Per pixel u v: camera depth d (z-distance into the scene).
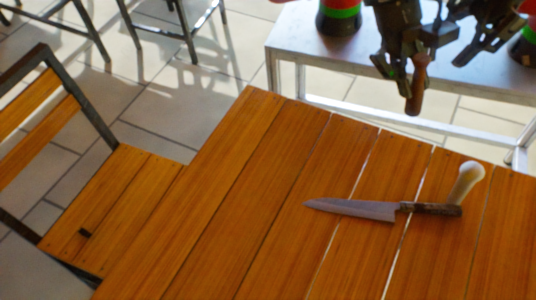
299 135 1.079
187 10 2.620
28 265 1.692
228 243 0.916
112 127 2.089
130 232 1.246
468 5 0.665
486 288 0.830
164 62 2.350
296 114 1.122
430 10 1.361
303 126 1.096
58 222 1.284
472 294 0.825
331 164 1.020
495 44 0.626
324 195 0.970
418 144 1.038
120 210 1.293
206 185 1.008
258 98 1.166
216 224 0.945
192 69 2.301
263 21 2.508
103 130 1.374
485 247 0.877
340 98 2.101
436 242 0.888
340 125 1.090
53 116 1.203
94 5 2.706
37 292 1.625
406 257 0.873
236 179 1.018
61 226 1.275
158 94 2.204
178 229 0.945
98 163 1.963
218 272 0.880
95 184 1.356
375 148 1.039
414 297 0.826
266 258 0.890
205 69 2.295
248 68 2.277
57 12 2.681
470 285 0.835
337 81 2.173
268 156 1.047
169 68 2.318
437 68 1.208
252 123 1.114
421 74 0.712
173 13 2.611
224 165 1.039
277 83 1.443
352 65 1.259
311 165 1.022
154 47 2.431
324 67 1.308
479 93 1.185
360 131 1.073
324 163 1.023
